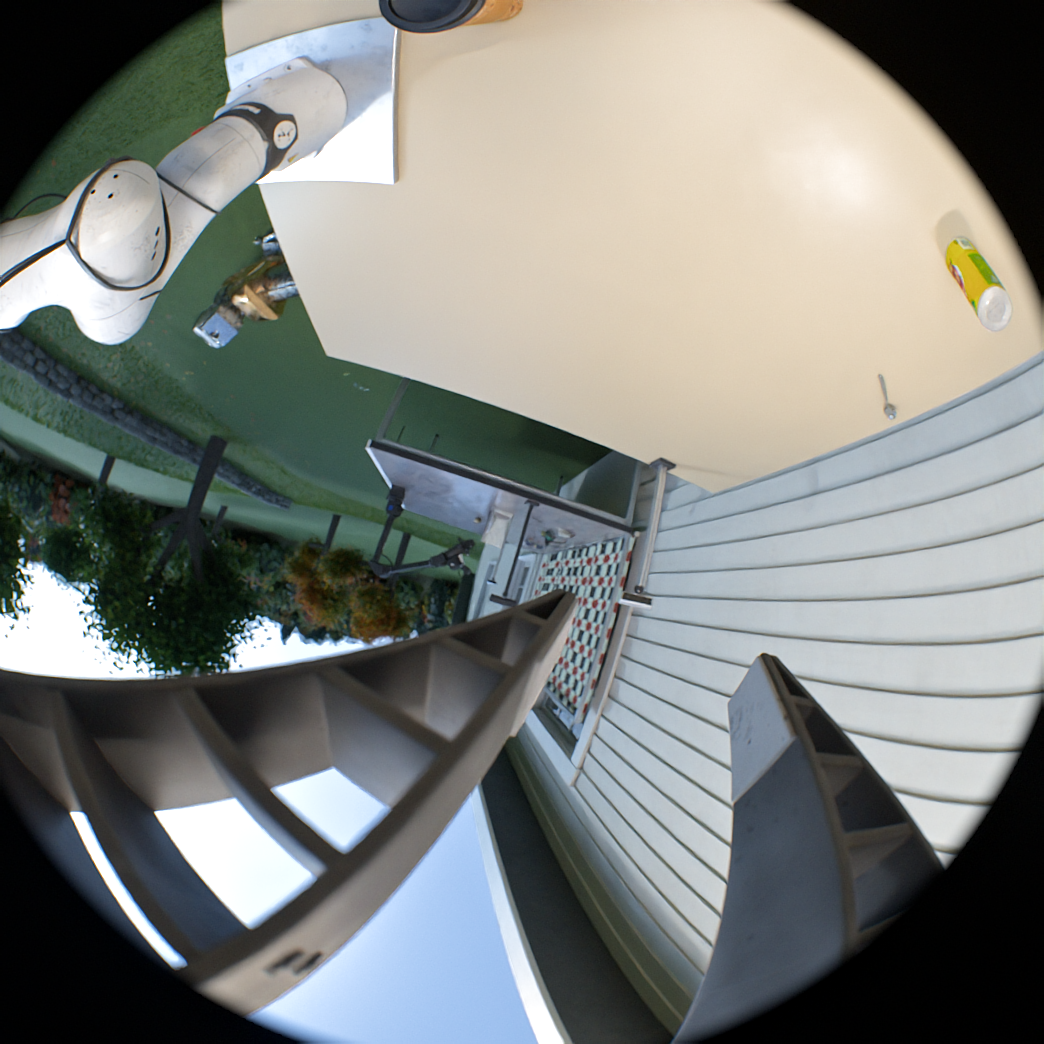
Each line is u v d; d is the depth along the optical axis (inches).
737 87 4.24
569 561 97.36
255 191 35.00
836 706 18.02
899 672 13.05
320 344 85.36
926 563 13.62
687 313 18.22
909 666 12.24
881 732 12.03
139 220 3.60
